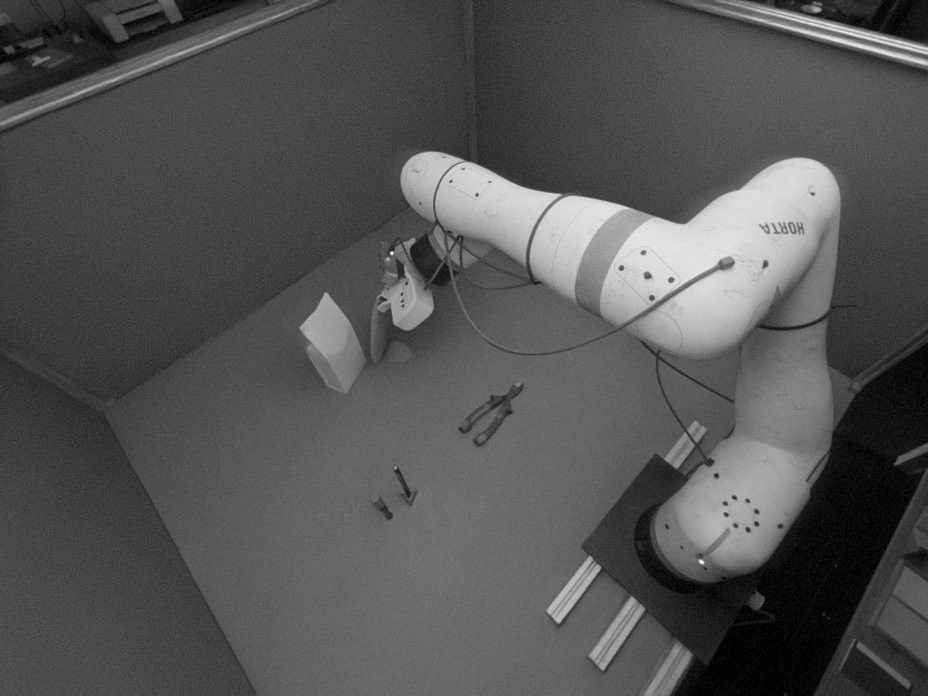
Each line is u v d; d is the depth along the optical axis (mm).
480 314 1191
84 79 726
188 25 2788
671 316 415
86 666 499
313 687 760
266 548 889
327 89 1030
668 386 1042
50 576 550
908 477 1725
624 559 812
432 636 792
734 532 598
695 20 824
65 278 875
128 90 779
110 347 1017
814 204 460
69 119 746
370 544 883
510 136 1347
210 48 828
